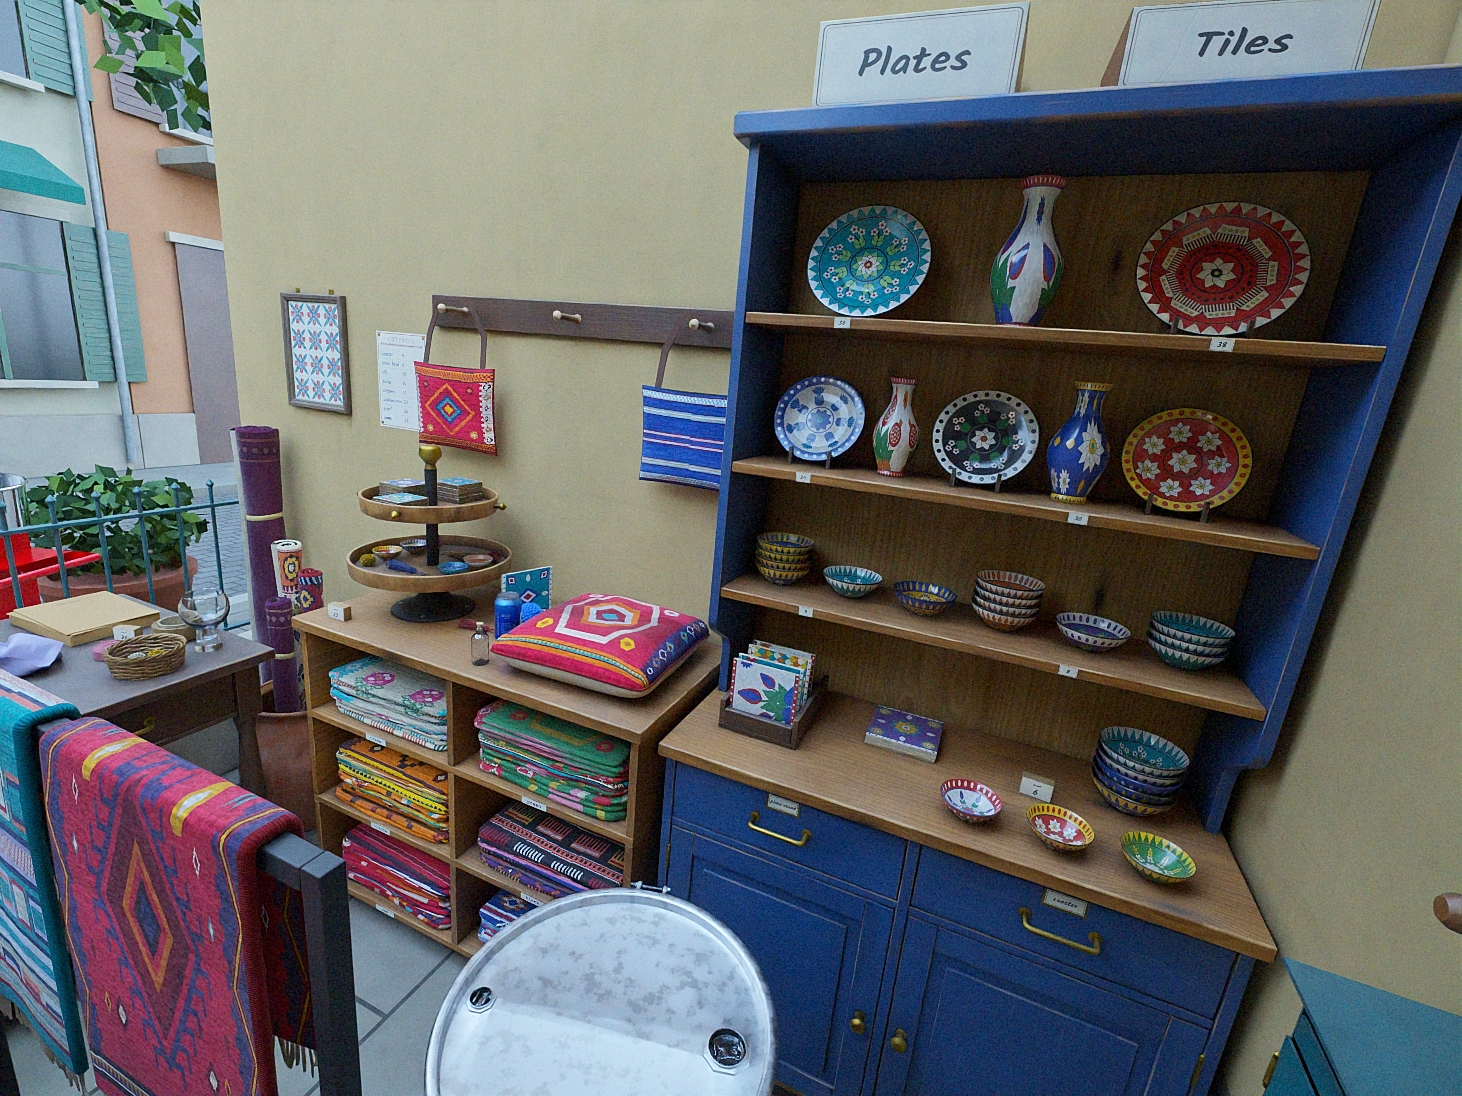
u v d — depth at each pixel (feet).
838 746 4.626
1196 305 3.663
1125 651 4.200
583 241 5.586
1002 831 3.882
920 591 4.738
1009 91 3.464
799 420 4.741
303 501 7.729
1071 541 4.500
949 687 5.040
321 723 5.947
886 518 4.976
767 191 4.226
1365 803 2.869
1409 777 2.630
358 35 6.093
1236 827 4.039
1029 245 3.781
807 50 4.593
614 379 5.731
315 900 1.529
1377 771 2.831
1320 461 3.498
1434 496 2.810
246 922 1.586
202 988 1.765
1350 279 3.561
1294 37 2.989
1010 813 4.057
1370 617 3.095
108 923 1.903
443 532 6.920
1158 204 3.947
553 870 5.132
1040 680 4.762
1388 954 2.556
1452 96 2.748
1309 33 2.970
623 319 5.508
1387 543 3.076
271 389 7.562
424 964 5.789
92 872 1.876
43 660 5.025
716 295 5.210
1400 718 2.751
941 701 5.087
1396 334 3.027
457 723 5.171
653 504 5.824
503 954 3.315
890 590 5.013
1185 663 3.907
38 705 2.006
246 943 1.599
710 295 5.230
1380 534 3.145
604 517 6.062
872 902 4.136
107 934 1.919
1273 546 3.380
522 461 6.314
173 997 1.846
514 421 6.257
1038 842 3.814
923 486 4.147
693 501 5.658
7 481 7.944
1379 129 3.073
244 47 6.687
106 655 5.009
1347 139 3.211
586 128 5.371
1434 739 2.535
